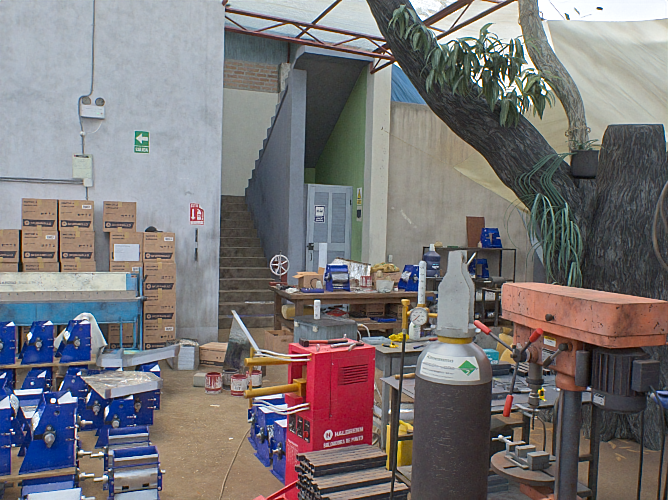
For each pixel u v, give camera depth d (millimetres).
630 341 1829
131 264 7626
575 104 5994
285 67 14658
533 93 5661
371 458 3406
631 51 6055
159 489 3729
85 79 7774
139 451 3836
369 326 8473
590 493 3674
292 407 3576
